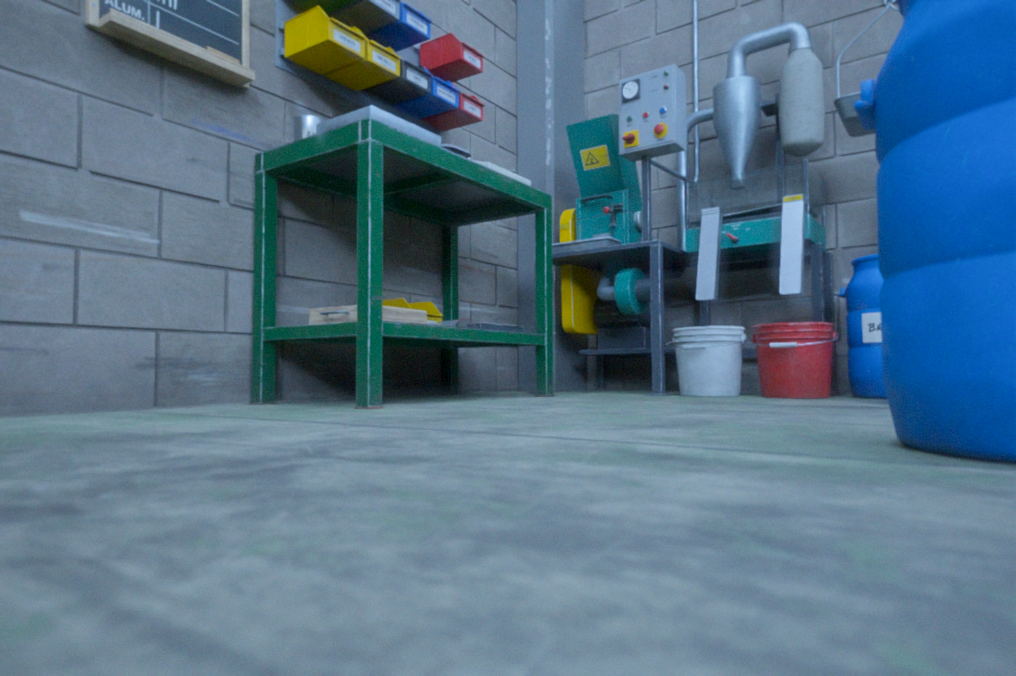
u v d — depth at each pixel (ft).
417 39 7.969
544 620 0.854
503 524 1.382
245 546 1.229
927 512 1.511
